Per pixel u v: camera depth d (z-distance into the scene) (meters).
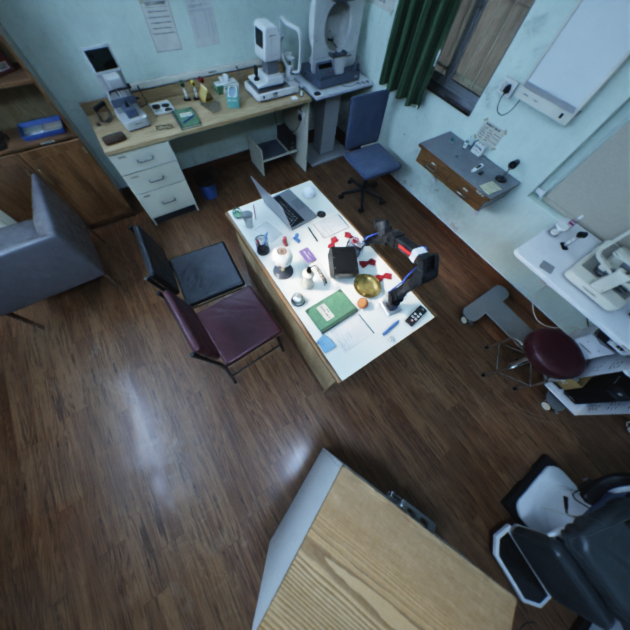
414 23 1.934
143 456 1.638
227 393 1.843
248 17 2.045
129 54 1.848
